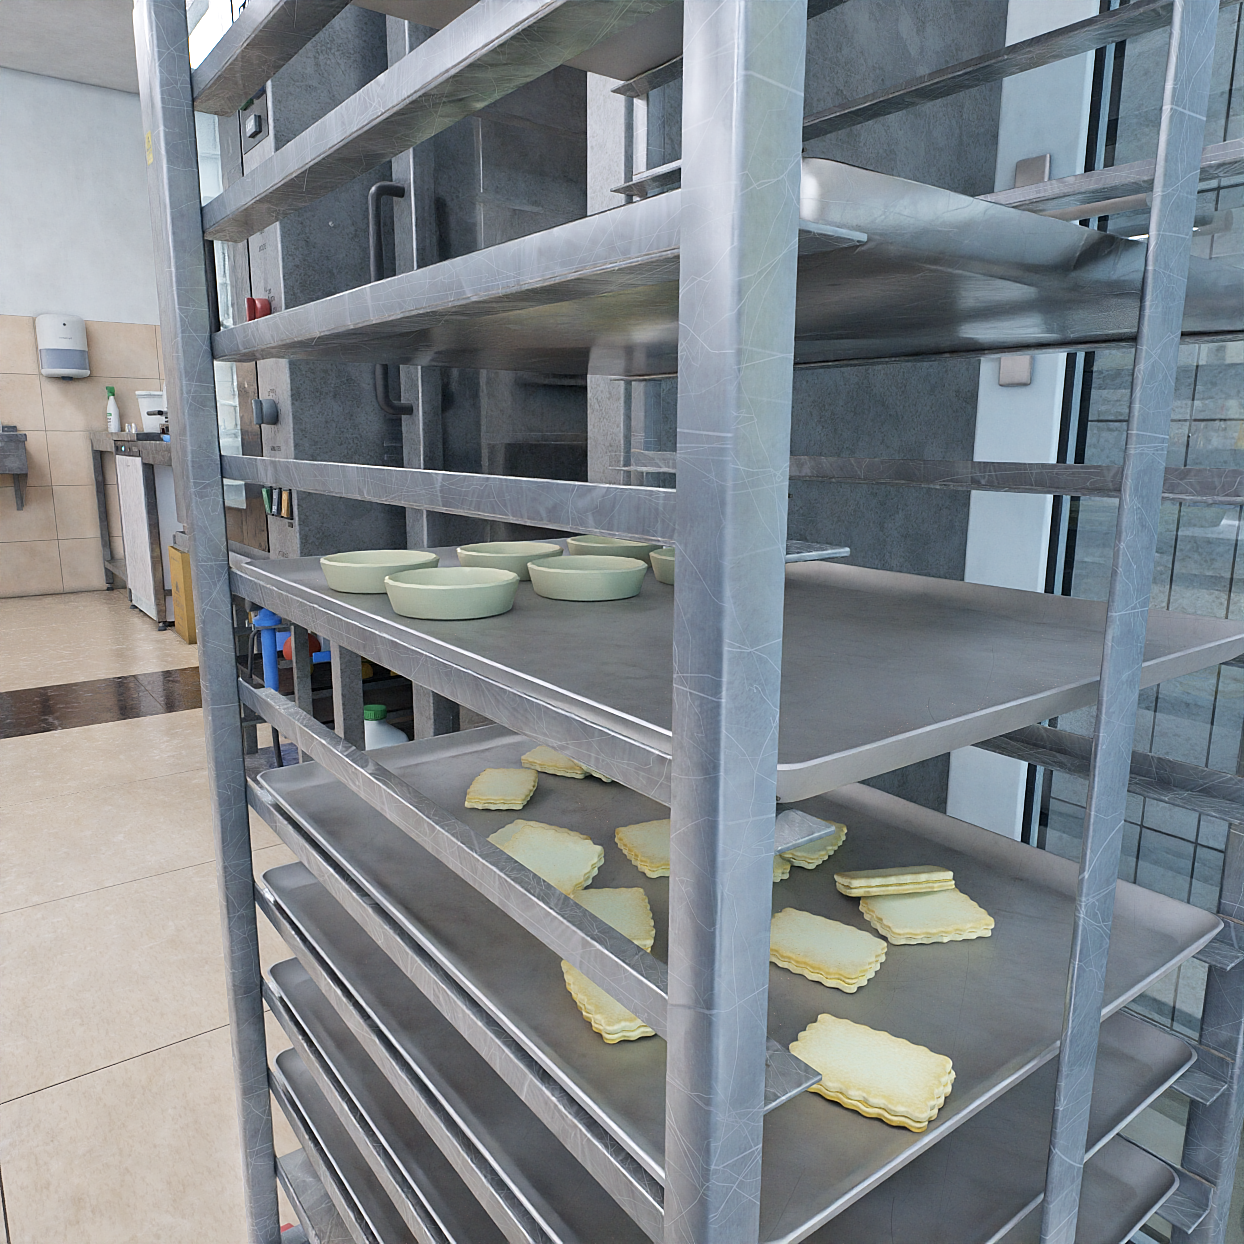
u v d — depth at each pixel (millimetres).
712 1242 293
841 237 262
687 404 255
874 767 332
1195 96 358
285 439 1493
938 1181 501
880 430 1309
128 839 2145
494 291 377
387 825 731
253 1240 855
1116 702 399
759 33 228
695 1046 285
